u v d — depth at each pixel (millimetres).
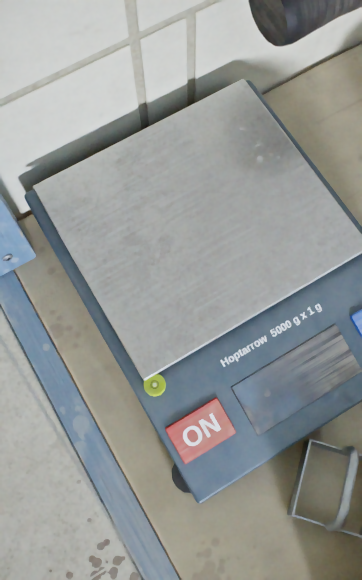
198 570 480
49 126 496
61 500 497
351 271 495
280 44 443
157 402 464
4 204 468
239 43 540
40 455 509
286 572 479
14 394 526
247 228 497
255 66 586
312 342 485
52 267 564
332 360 486
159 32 472
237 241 494
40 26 404
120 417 519
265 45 565
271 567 480
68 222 500
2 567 481
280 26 430
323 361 485
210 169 515
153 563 483
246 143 524
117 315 474
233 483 501
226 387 473
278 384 478
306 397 481
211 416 466
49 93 463
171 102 561
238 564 481
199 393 470
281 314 484
